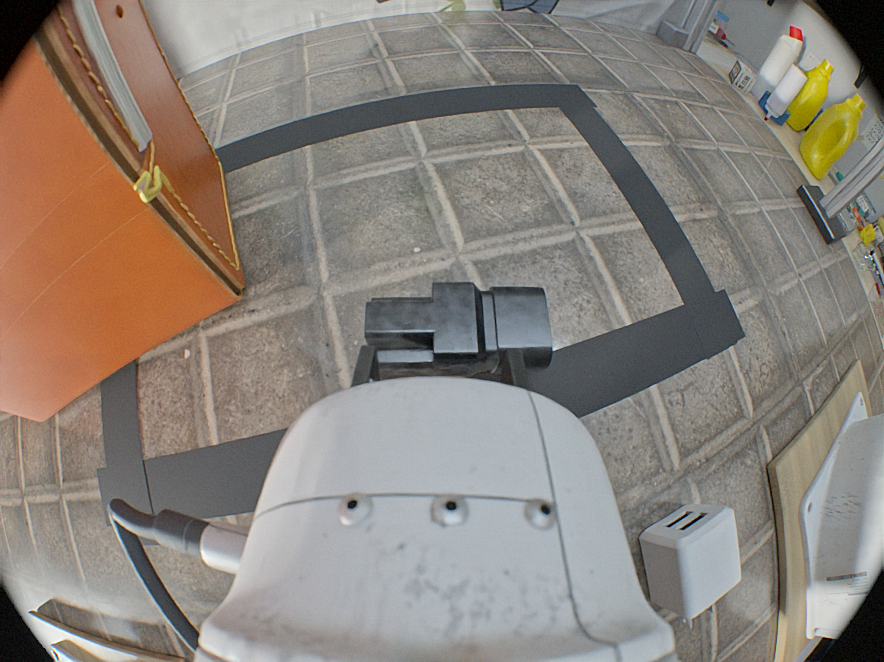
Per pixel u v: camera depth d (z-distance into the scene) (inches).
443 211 6.12
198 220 3.90
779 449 4.79
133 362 4.95
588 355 5.33
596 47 9.19
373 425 2.28
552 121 7.22
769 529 4.23
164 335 4.69
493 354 4.37
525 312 4.48
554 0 9.44
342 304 5.47
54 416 4.41
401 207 6.12
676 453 4.82
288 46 8.48
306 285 5.56
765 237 6.61
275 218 5.99
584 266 5.87
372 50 8.20
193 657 3.25
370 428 2.26
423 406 2.38
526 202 6.28
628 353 5.36
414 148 6.66
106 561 3.62
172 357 5.05
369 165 6.46
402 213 6.08
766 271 6.22
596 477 2.25
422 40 8.48
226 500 4.36
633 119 7.61
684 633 3.66
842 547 2.67
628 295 5.73
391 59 7.99
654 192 6.64
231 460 4.57
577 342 5.39
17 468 3.78
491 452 2.09
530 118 7.20
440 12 9.47
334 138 6.74
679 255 6.09
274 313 5.38
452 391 2.53
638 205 6.45
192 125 4.51
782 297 6.01
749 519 4.35
